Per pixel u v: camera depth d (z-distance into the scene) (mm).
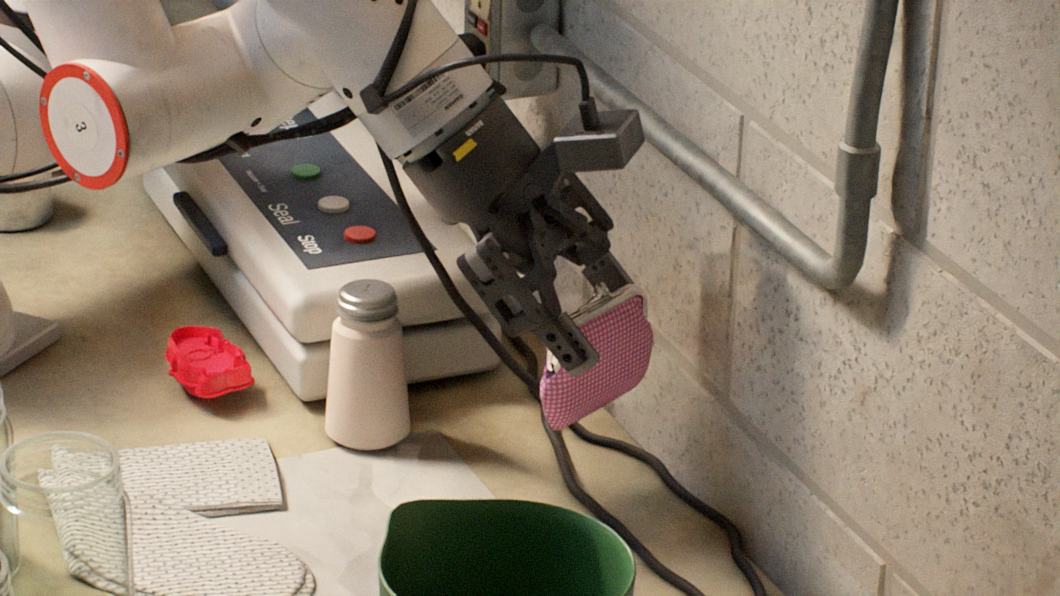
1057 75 1441
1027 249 1493
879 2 1552
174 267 2177
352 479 1902
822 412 1727
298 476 1903
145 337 2074
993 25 1488
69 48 1736
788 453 1777
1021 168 1486
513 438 1959
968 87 1520
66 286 2143
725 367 1843
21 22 1784
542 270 1757
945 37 1538
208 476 1884
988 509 1569
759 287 1777
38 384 2006
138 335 2076
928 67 1553
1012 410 1531
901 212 1604
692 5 1798
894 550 1673
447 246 2020
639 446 1955
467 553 1460
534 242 1763
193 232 2160
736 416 1841
